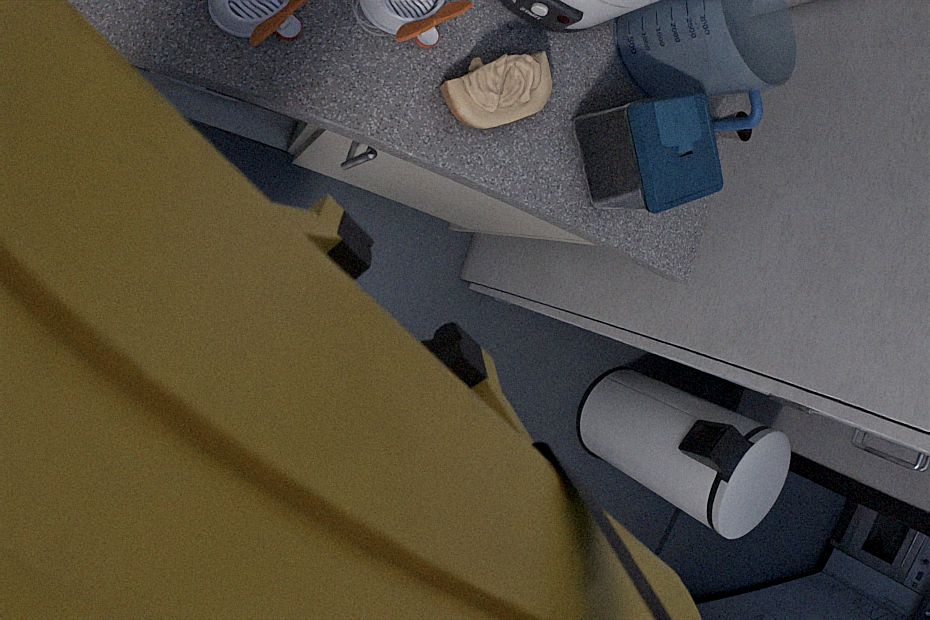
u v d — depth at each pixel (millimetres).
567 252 1100
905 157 473
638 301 876
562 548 68
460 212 1103
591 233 624
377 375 56
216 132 1203
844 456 1559
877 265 497
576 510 82
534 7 470
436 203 1088
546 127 571
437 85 513
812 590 2806
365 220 1408
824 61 599
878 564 2832
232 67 431
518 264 1266
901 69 487
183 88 1007
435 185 878
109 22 370
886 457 846
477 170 550
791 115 653
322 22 453
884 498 1345
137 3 377
